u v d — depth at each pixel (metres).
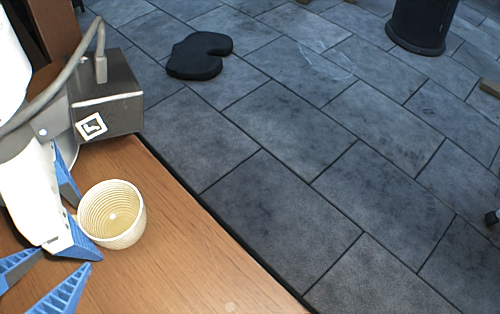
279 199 1.455
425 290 1.190
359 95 1.840
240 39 2.156
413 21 1.967
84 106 0.188
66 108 0.202
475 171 1.527
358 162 1.567
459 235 1.324
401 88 1.883
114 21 2.363
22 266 0.237
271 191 1.479
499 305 1.112
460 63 2.073
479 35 2.335
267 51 2.074
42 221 0.190
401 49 2.124
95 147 0.411
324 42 2.142
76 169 0.390
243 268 0.321
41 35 0.495
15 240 0.331
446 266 1.243
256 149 1.616
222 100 1.815
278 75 1.934
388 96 1.843
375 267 1.262
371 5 2.488
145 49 2.115
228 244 0.336
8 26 0.155
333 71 1.961
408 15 1.970
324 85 1.885
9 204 0.184
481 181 1.489
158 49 2.109
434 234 1.335
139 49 2.120
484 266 1.225
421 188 1.476
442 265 1.248
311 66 1.986
